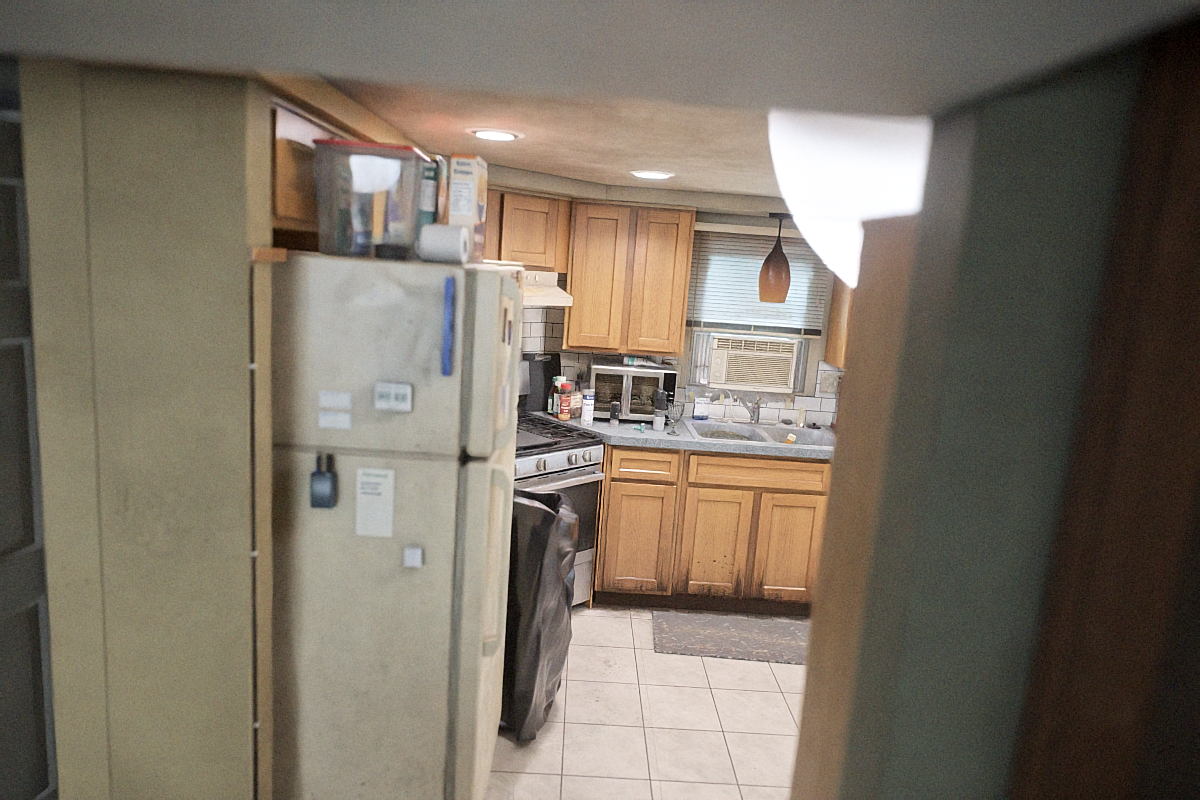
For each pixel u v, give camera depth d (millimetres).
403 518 1895
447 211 3339
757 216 4205
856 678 958
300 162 1854
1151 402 693
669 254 3918
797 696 3264
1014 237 765
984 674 847
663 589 3898
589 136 2382
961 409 795
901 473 868
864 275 1165
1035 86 741
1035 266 771
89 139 1546
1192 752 616
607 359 4321
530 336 4218
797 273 4223
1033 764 828
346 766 2010
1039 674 828
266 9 623
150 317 1608
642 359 4098
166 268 1592
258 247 1636
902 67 657
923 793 871
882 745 869
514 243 3632
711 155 2591
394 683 1971
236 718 1769
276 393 1837
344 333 1815
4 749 1912
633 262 3936
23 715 1962
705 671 3416
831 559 1225
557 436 3697
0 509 1839
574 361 4321
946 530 817
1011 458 805
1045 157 753
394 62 770
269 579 1821
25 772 1985
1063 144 751
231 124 1544
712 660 3514
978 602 832
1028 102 743
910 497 840
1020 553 823
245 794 1802
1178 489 655
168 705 1761
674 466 3788
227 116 1542
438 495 1886
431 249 1850
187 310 1607
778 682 3365
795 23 563
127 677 1747
